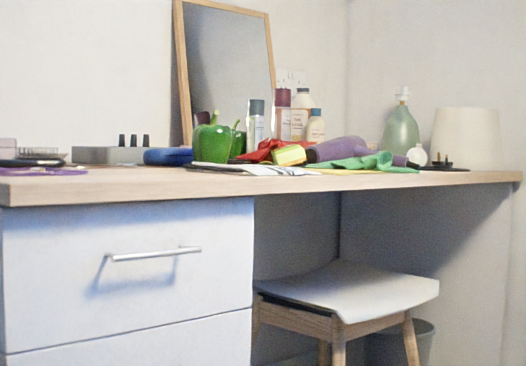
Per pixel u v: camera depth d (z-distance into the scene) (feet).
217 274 3.349
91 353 2.822
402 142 6.279
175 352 3.173
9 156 3.947
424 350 6.048
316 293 5.053
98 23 5.100
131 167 4.222
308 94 6.534
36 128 4.775
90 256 2.800
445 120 5.711
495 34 6.134
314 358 7.267
